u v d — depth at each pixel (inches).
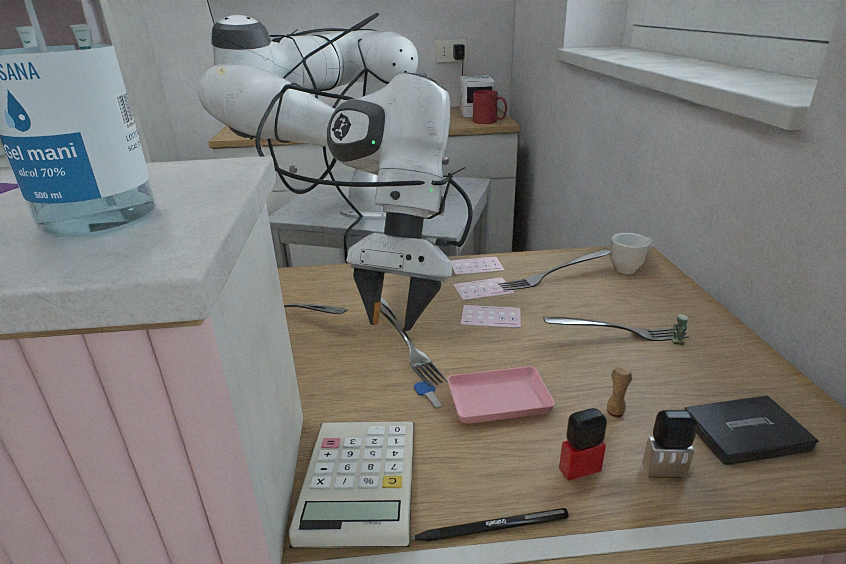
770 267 29.91
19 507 13.99
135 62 69.73
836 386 26.03
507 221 75.54
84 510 14.31
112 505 14.09
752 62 39.59
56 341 11.75
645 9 53.93
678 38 48.82
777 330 29.71
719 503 19.23
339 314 31.71
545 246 70.95
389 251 28.59
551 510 18.79
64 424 12.80
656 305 31.48
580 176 57.00
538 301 32.33
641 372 25.98
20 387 12.29
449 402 24.49
